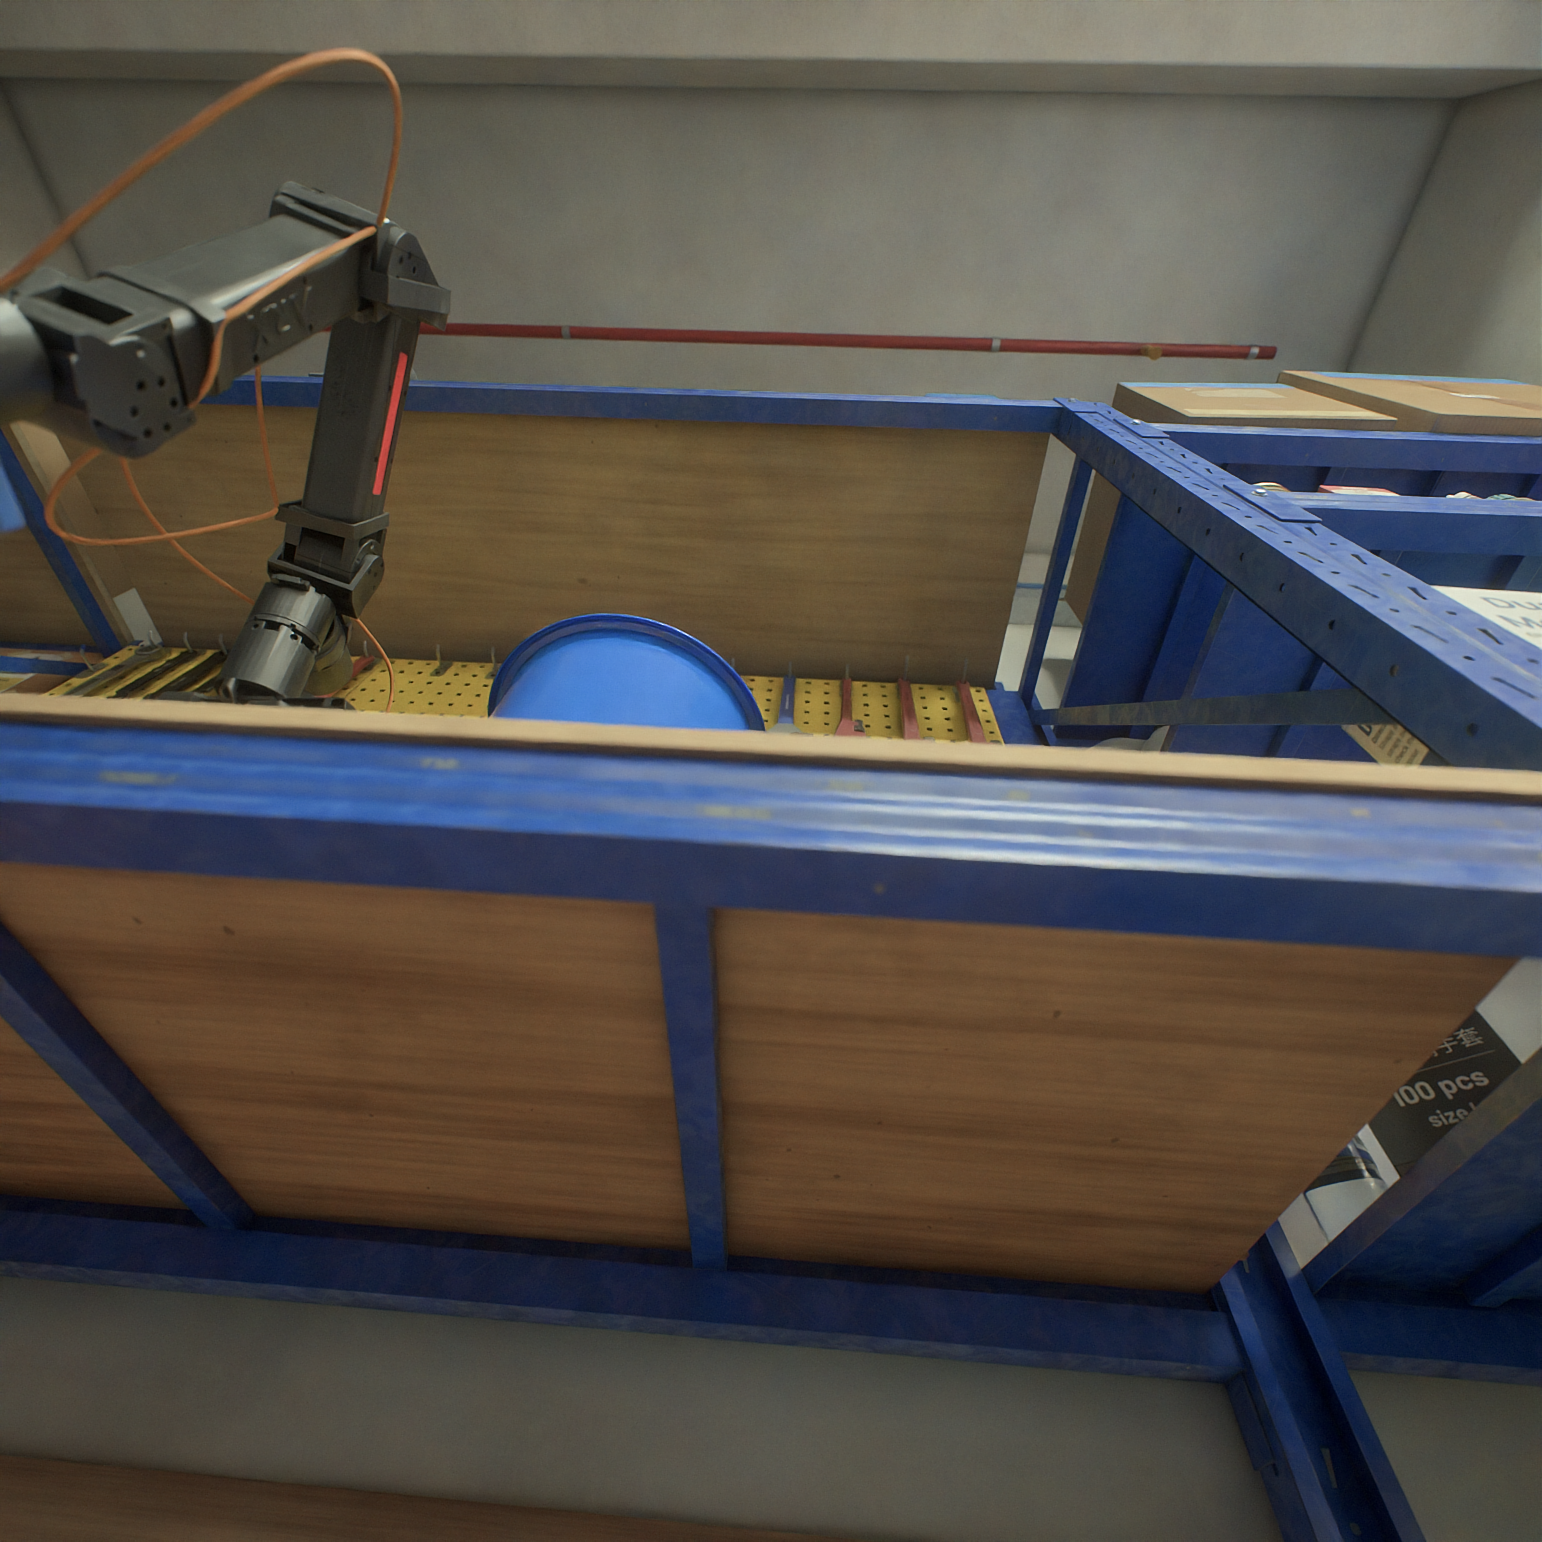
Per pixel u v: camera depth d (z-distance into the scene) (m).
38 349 0.316
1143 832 0.317
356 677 1.462
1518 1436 0.625
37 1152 0.661
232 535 1.466
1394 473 1.113
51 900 0.452
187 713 0.369
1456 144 1.748
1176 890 0.305
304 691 0.649
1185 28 1.466
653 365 2.194
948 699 1.436
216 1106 0.590
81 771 0.338
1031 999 0.445
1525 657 0.465
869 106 1.825
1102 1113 0.511
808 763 0.353
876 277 2.030
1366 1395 0.646
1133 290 2.008
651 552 1.429
